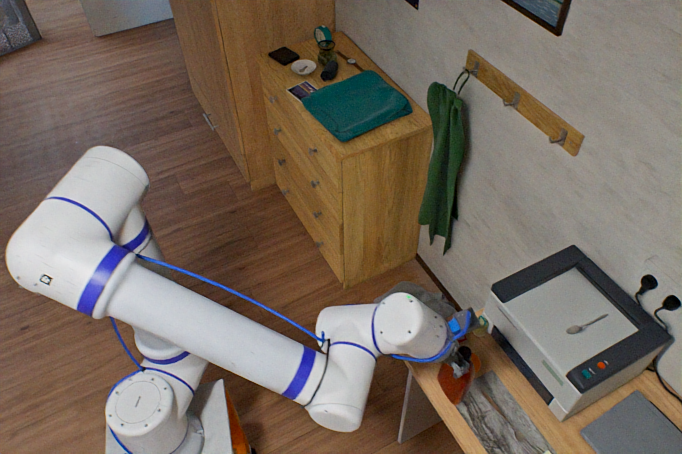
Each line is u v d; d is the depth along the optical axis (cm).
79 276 88.4
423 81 208.0
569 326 143.2
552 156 159.4
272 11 239.2
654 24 116.4
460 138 183.7
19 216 297.3
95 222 93.9
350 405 97.7
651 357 142.4
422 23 194.4
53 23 437.7
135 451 134.4
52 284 88.4
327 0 248.5
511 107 167.8
